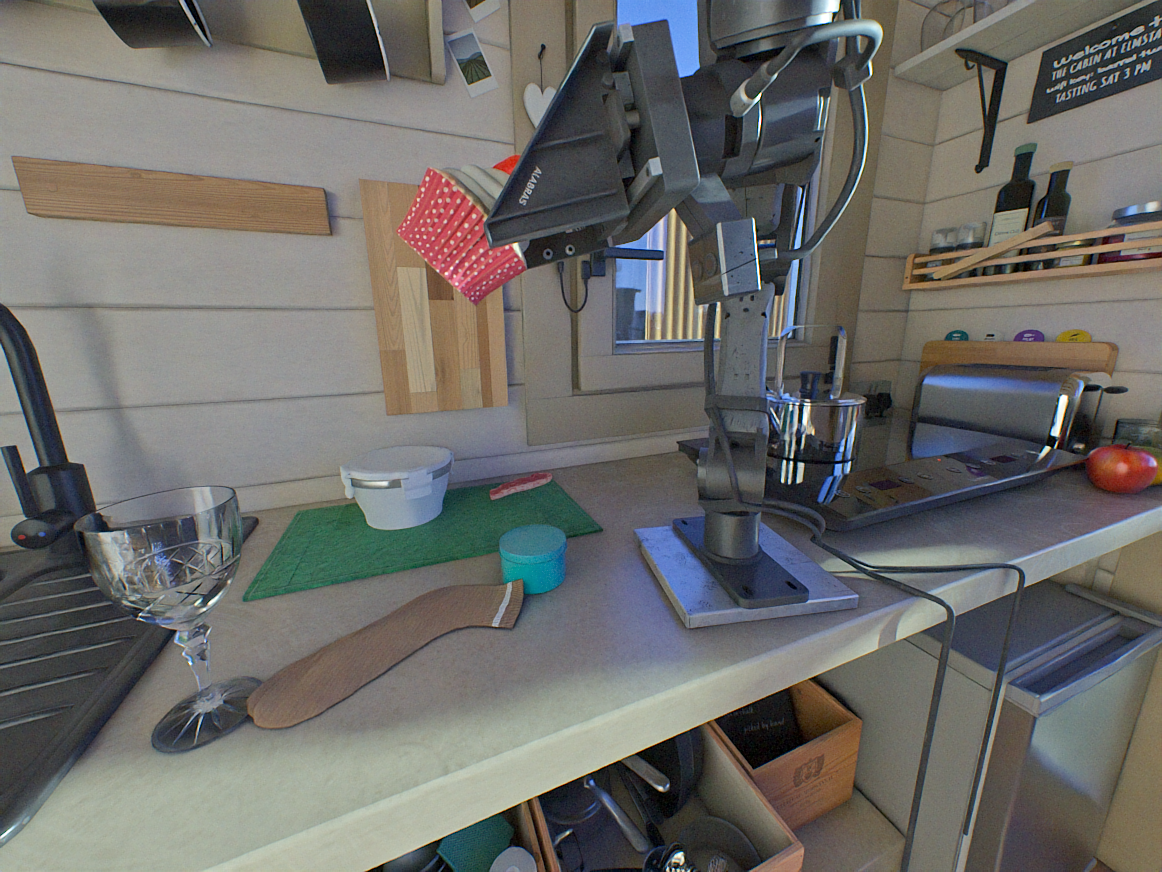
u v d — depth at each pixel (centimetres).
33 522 50.8
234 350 65.6
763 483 42.8
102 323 59.5
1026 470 67.9
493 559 53.9
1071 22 86.5
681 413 97.5
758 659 37.2
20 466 49.7
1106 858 96.0
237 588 48.8
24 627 42.7
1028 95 96.6
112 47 54.9
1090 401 81.9
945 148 111.3
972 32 89.1
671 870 63.6
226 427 67.1
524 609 44.1
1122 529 62.2
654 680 35.0
